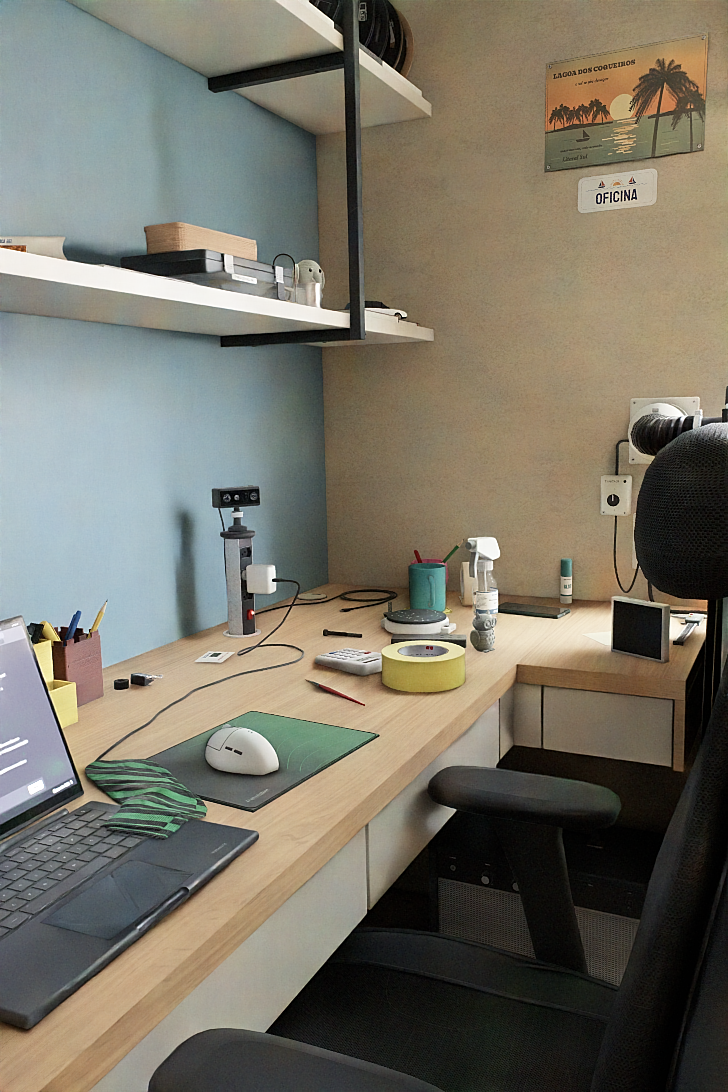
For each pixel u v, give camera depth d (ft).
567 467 6.768
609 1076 2.194
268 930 2.889
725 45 5.982
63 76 4.853
